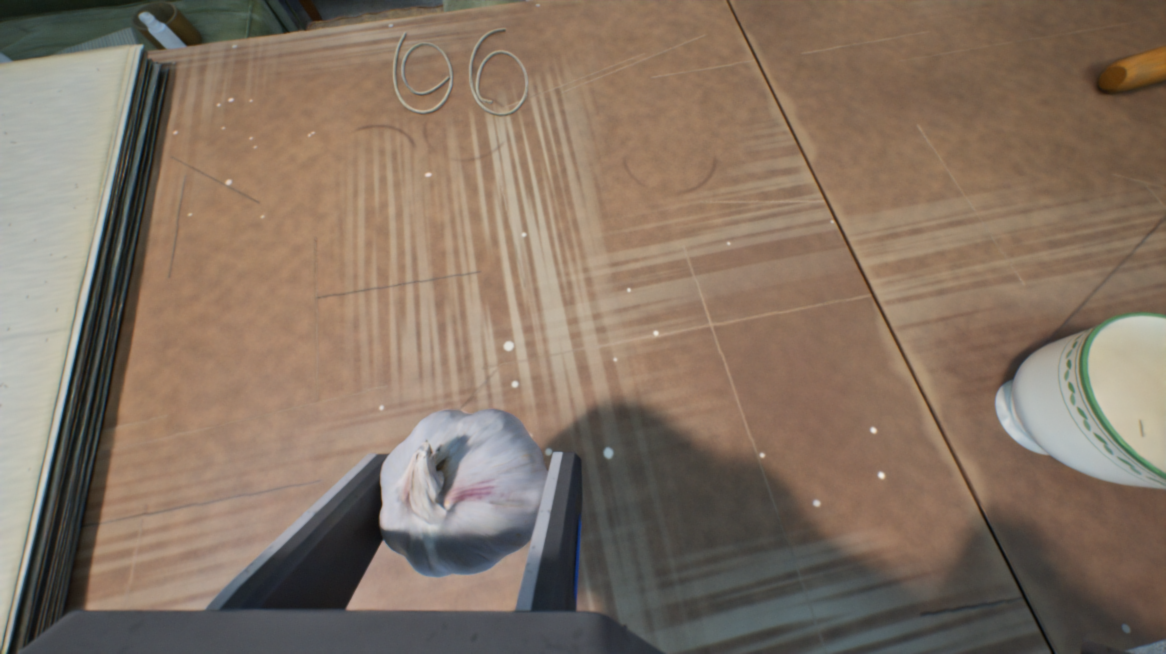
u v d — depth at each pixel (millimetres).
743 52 338
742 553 209
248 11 803
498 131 308
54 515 203
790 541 211
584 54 337
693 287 262
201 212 281
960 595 203
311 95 320
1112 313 256
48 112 283
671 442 228
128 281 263
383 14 947
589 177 293
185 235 275
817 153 301
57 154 270
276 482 221
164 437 229
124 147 277
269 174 293
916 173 294
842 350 247
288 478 221
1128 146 303
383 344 248
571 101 318
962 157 299
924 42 342
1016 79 327
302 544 91
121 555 209
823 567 207
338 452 226
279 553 88
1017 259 270
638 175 293
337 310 256
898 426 232
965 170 295
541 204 284
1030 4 358
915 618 200
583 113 314
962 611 201
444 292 261
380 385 239
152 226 277
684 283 263
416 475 96
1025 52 338
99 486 220
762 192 288
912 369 244
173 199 285
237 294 260
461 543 101
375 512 116
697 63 333
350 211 282
